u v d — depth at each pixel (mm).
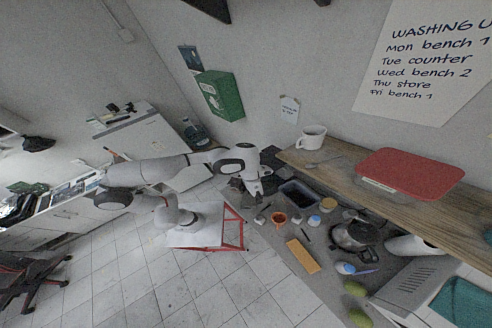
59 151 1671
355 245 632
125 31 1293
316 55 464
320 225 845
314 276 703
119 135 1322
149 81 1639
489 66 268
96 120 1244
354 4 335
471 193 392
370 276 665
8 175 1596
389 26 319
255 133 1167
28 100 1316
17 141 1456
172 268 1632
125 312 1452
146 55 1488
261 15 502
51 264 1956
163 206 791
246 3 510
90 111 1569
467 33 262
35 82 1269
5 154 1476
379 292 604
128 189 512
